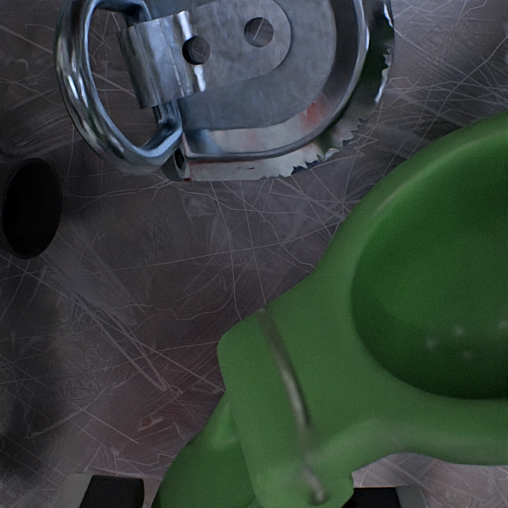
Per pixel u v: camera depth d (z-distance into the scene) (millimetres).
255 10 189
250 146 207
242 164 210
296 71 195
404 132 193
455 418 79
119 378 269
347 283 104
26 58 229
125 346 262
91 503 113
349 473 89
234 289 234
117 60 217
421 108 188
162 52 197
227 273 232
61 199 245
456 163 111
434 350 114
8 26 227
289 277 224
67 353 275
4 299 277
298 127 200
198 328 246
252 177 212
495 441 74
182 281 240
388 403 85
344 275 105
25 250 234
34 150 242
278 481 87
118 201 237
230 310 238
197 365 252
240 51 195
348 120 193
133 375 266
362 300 106
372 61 184
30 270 265
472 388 109
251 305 234
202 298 240
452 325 117
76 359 274
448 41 179
